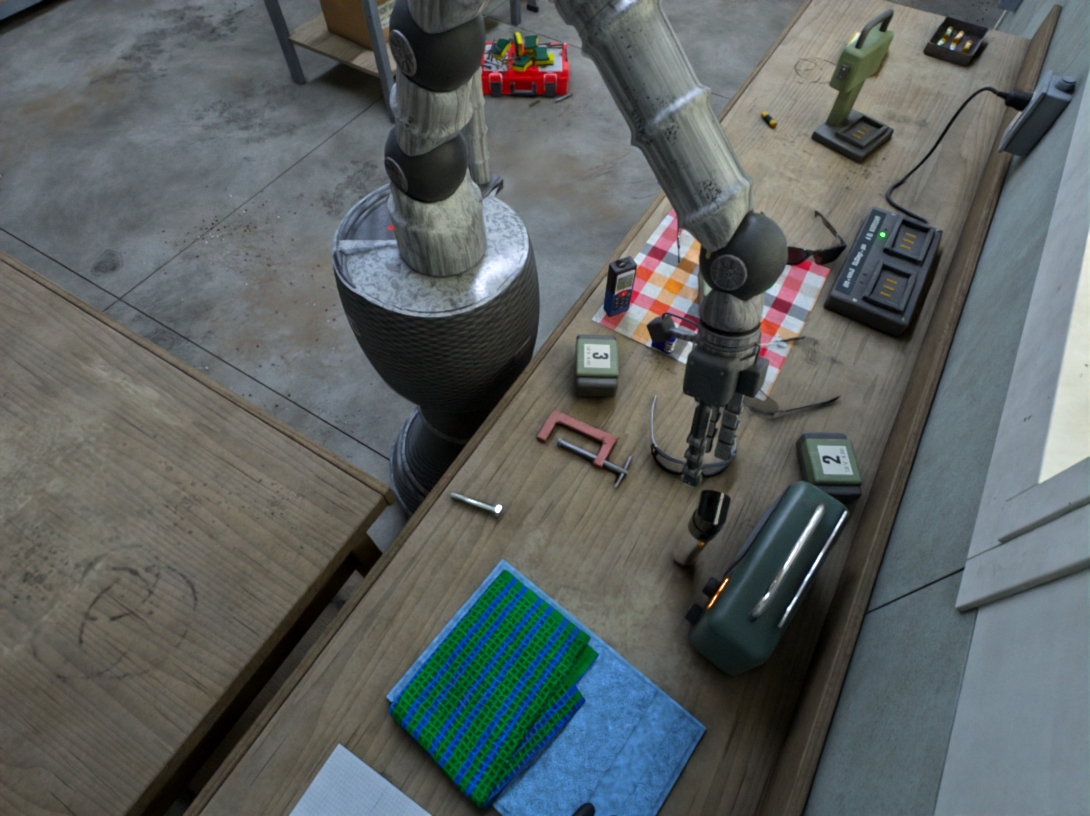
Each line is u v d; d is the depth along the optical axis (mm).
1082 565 446
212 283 2361
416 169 878
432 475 1687
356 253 1080
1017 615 495
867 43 1298
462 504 962
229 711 939
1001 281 953
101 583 891
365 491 971
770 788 754
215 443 1014
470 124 1066
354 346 2211
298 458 1001
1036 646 455
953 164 1418
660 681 830
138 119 2894
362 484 978
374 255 1073
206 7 3437
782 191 1363
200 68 3123
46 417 1036
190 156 2758
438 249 989
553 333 1145
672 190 546
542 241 2505
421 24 660
